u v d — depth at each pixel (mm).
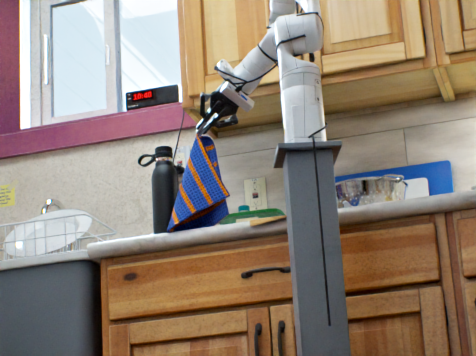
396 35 3352
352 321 2860
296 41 2644
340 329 2428
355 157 3617
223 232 2989
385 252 2873
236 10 3513
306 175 2528
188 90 3483
